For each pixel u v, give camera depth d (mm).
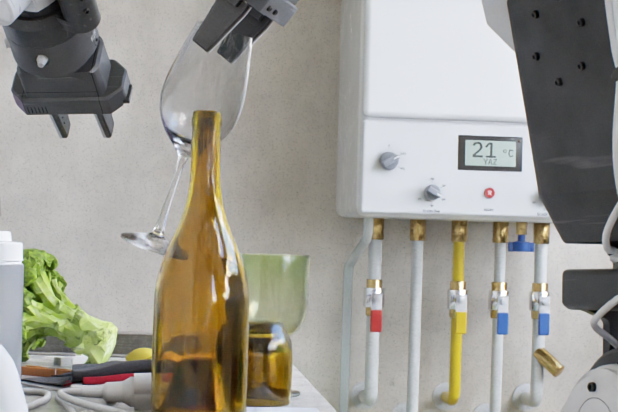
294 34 2541
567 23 1004
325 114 2541
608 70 973
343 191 2425
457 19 2254
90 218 2516
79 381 1627
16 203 2509
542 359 2456
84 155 2517
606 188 994
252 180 2532
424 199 2249
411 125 2251
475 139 2255
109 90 1513
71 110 1528
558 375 2456
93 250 2515
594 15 977
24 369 1746
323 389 2531
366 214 2258
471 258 2550
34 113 1538
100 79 1496
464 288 2464
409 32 2249
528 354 2552
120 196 2519
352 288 2537
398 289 2542
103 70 1503
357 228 2540
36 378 1654
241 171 2531
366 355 2457
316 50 2543
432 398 2538
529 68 1051
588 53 989
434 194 2227
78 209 2515
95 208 2516
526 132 2260
